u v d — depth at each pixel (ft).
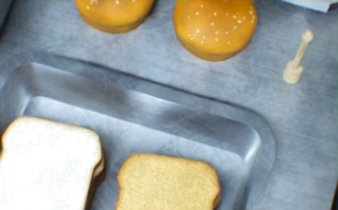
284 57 3.086
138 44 3.093
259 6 3.179
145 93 2.772
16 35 3.095
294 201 2.844
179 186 2.657
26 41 3.086
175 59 3.070
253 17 3.015
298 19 3.159
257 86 3.031
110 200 2.824
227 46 2.973
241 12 2.991
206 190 2.653
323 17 3.166
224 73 3.050
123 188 2.649
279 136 2.948
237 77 3.045
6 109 2.835
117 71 3.042
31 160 2.681
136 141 2.920
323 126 2.969
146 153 2.703
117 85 2.782
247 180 2.773
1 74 2.788
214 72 3.051
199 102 2.763
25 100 2.966
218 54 3.002
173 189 2.652
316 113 2.990
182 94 2.774
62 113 2.959
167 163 2.689
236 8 2.992
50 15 3.137
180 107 2.775
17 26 3.112
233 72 3.053
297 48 3.104
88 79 2.801
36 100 2.978
